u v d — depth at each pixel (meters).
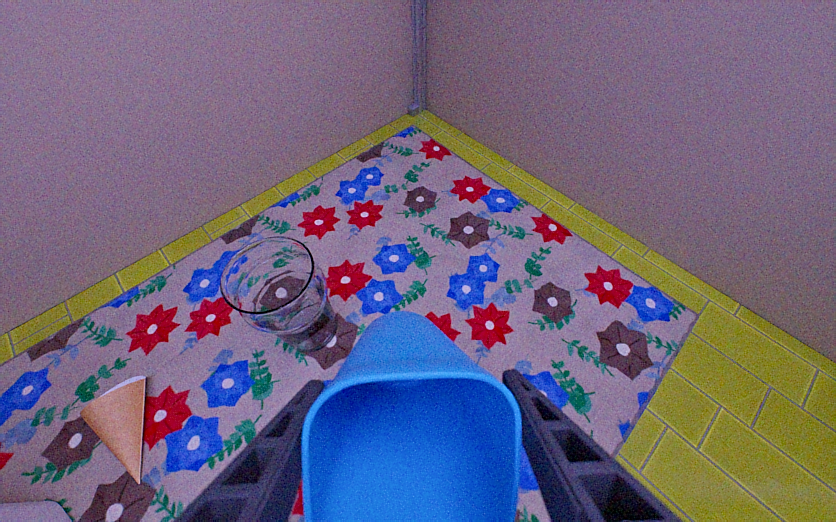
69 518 0.329
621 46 0.384
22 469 0.356
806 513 0.334
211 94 0.433
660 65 0.367
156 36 0.362
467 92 0.597
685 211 0.441
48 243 0.411
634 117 0.418
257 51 0.438
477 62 0.543
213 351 0.426
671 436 0.372
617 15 0.369
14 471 0.355
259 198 0.572
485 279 0.482
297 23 0.450
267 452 0.084
